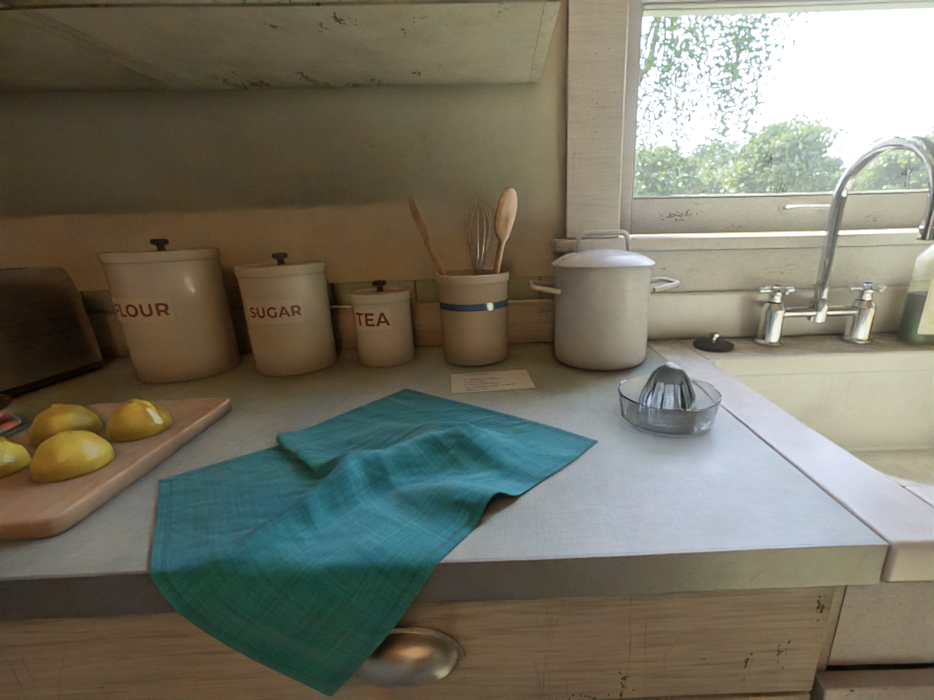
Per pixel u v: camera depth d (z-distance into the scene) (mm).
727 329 907
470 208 851
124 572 322
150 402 511
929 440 853
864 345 842
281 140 805
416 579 319
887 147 681
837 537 339
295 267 711
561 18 760
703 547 332
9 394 674
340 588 317
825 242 812
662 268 878
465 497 379
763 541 337
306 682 337
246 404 632
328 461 432
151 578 318
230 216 842
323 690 340
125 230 845
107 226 842
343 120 799
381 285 782
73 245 851
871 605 413
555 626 386
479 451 458
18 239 845
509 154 824
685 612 385
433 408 599
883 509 370
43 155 803
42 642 376
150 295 685
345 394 661
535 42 611
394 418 570
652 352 832
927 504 375
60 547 351
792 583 339
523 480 425
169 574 319
